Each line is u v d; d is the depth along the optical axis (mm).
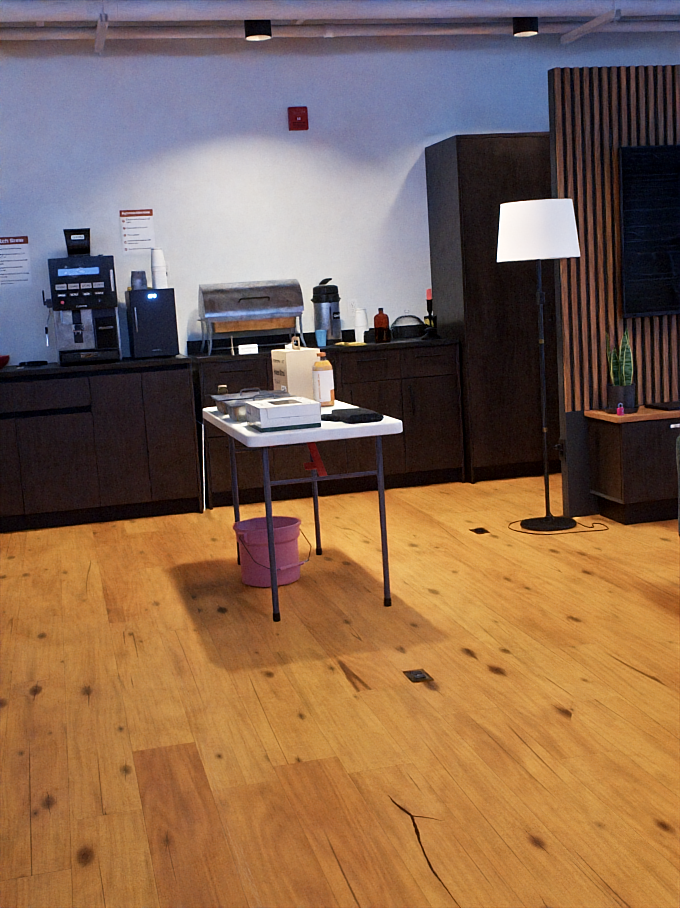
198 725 3464
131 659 4137
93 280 6499
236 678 3862
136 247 7120
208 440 6841
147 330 6749
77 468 6595
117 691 3810
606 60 7697
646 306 5890
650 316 6025
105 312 6626
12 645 4401
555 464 7397
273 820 2815
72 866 2652
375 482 7193
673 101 5906
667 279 5899
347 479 7147
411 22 7356
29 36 6303
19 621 4729
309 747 3245
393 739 3264
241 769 3126
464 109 7508
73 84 6920
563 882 2447
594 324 5935
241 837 2738
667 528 5655
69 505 6610
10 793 3070
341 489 7146
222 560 5573
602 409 5985
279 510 6740
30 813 2941
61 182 6973
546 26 6978
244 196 7242
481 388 7139
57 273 6449
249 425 4584
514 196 7035
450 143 7002
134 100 7014
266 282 7011
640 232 5831
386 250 7502
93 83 6946
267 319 6953
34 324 7038
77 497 6615
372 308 7528
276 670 3917
